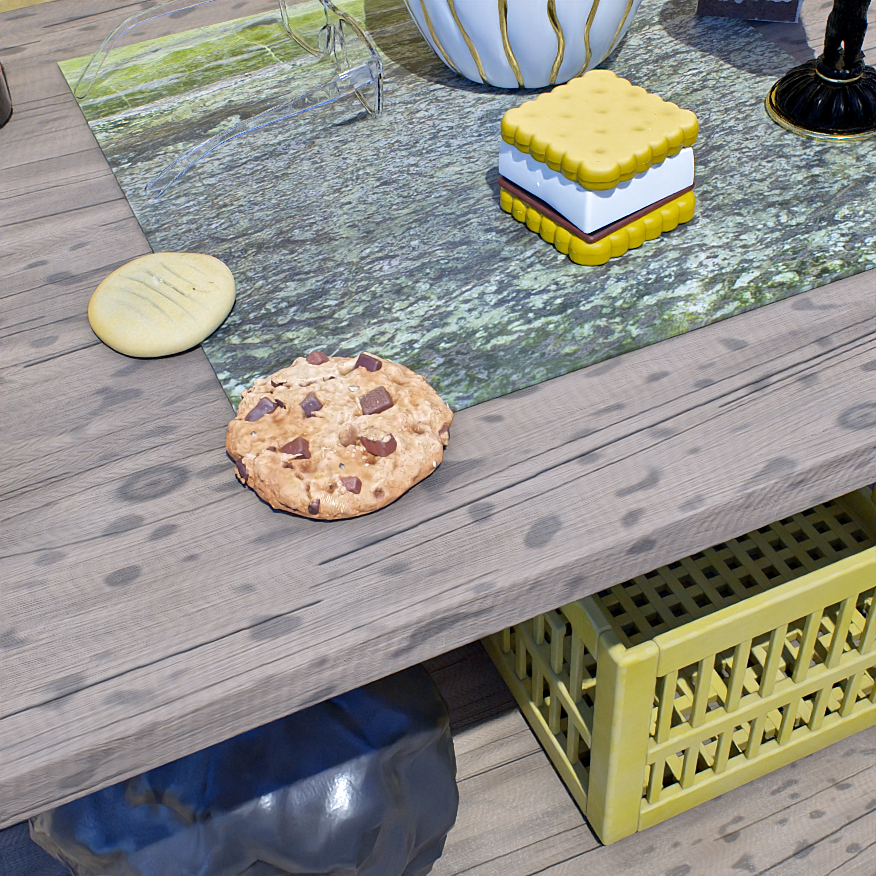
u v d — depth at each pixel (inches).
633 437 21.93
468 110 29.34
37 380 23.59
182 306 23.95
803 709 43.66
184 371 23.60
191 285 24.29
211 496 21.37
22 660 19.17
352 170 27.81
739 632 35.40
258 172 27.91
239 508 21.15
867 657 39.76
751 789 42.16
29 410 23.03
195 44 32.06
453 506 20.98
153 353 23.64
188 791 32.87
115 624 19.57
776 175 27.01
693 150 27.81
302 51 31.59
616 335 23.63
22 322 24.80
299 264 25.54
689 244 25.47
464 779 42.85
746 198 26.48
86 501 21.40
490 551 20.28
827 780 42.28
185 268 24.65
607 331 23.72
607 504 20.88
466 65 29.21
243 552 20.48
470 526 20.67
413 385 22.29
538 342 23.58
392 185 27.35
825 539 48.90
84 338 24.38
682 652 34.79
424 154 28.14
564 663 45.42
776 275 24.67
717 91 29.47
